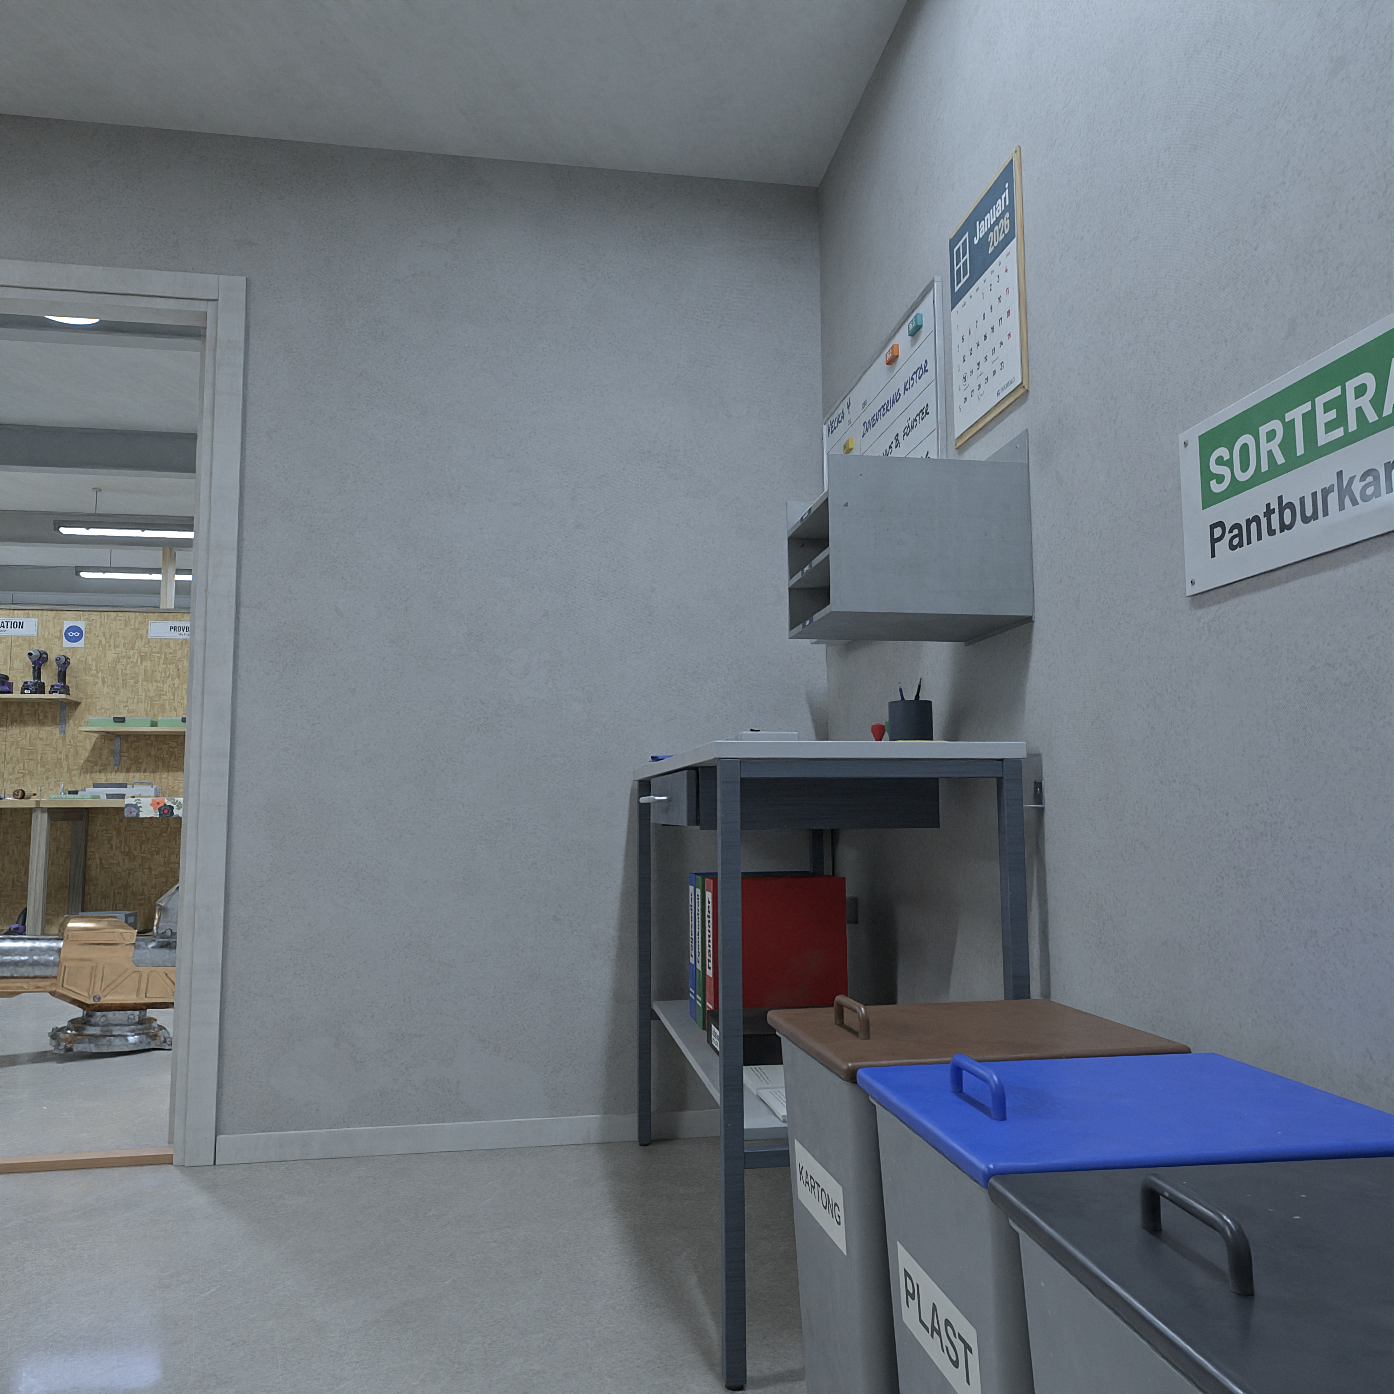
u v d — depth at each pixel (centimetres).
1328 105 110.7
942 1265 91.4
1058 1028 128.7
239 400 270.3
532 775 273.7
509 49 247.2
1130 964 144.5
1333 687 109.0
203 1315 176.9
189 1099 252.7
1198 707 130.5
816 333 297.7
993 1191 76.3
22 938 367.7
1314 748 111.5
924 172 221.9
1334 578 109.0
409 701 270.7
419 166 284.7
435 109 268.0
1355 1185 75.0
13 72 254.5
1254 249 121.5
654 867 276.2
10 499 771.0
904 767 165.5
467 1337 168.6
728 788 160.5
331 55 248.9
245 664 265.4
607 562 282.1
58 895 606.0
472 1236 208.4
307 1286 187.2
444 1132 260.8
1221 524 125.7
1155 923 138.9
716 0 232.7
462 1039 264.7
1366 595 104.9
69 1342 168.5
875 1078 105.5
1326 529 109.4
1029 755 173.5
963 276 199.1
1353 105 107.4
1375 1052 103.3
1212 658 128.0
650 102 265.8
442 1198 229.0
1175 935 134.7
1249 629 121.5
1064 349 163.7
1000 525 172.7
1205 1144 84.2
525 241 287.2
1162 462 138.3
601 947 272.1
